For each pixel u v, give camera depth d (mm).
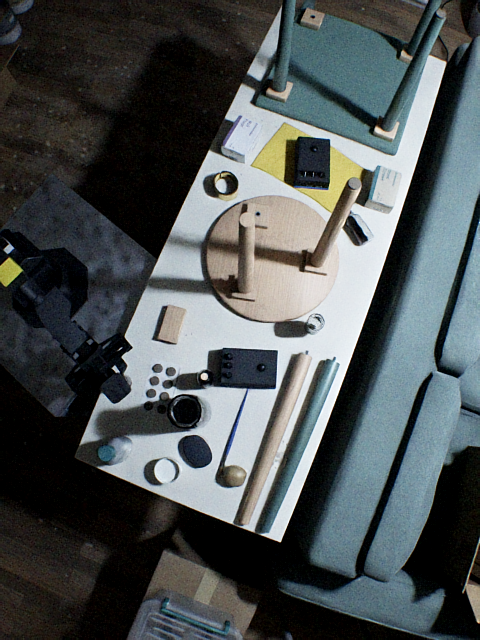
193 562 1467
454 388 1127
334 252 1224
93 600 1788
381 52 1331
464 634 1230
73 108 2138
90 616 1776
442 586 1297
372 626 1785
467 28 2237
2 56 1820
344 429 1224
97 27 2221
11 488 1856
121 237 1293
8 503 1845
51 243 1288
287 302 1201
